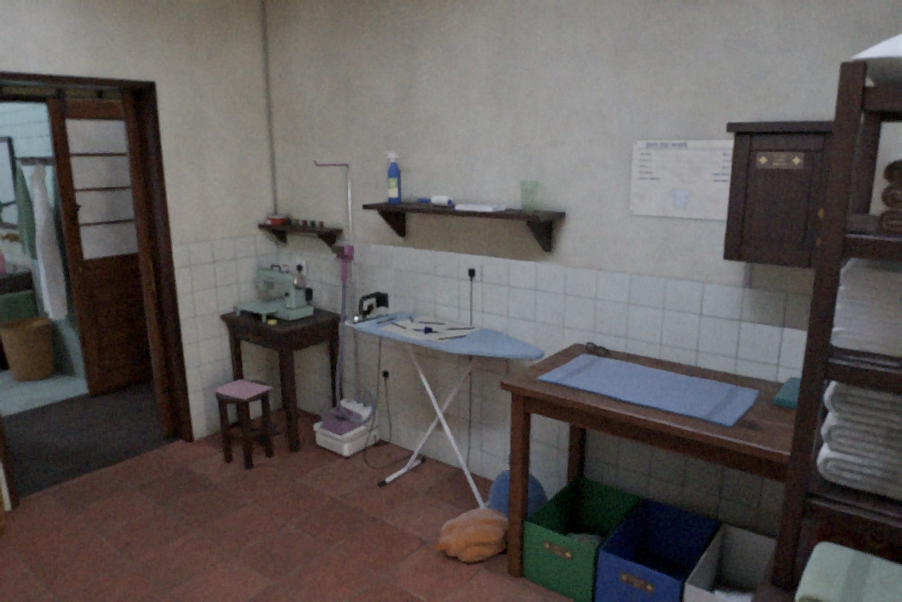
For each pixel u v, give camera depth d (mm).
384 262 3533
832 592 1040
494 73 2871
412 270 3414
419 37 3090
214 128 3634
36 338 4759
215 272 3774
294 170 3866
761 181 2022
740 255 2106
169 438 3853
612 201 2643
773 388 2289
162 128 3391
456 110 3040
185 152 3516
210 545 2791
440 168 3169
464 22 2915
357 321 3272
